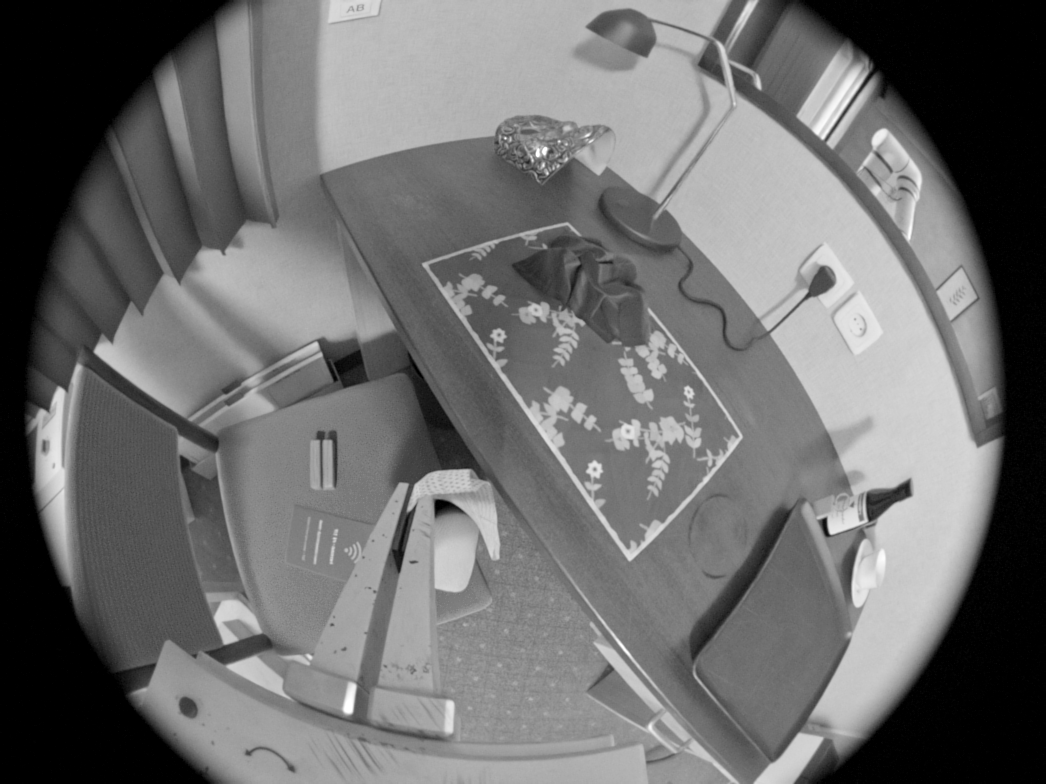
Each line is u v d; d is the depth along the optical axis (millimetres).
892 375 313
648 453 368
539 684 832
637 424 379
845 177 239
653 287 485
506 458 334
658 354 429
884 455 358
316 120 386
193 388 655
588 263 416
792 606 315
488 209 479
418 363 372
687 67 345
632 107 500
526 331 397
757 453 407
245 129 232
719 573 326
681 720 242
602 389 388
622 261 493
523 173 546
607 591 298
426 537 110
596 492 337
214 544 759
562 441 351
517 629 905
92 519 121
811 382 487
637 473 355
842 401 433
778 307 494
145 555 199
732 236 507
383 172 480
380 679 62
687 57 327
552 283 408
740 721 226
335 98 368
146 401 299
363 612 80
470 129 607
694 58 318
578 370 391
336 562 489
